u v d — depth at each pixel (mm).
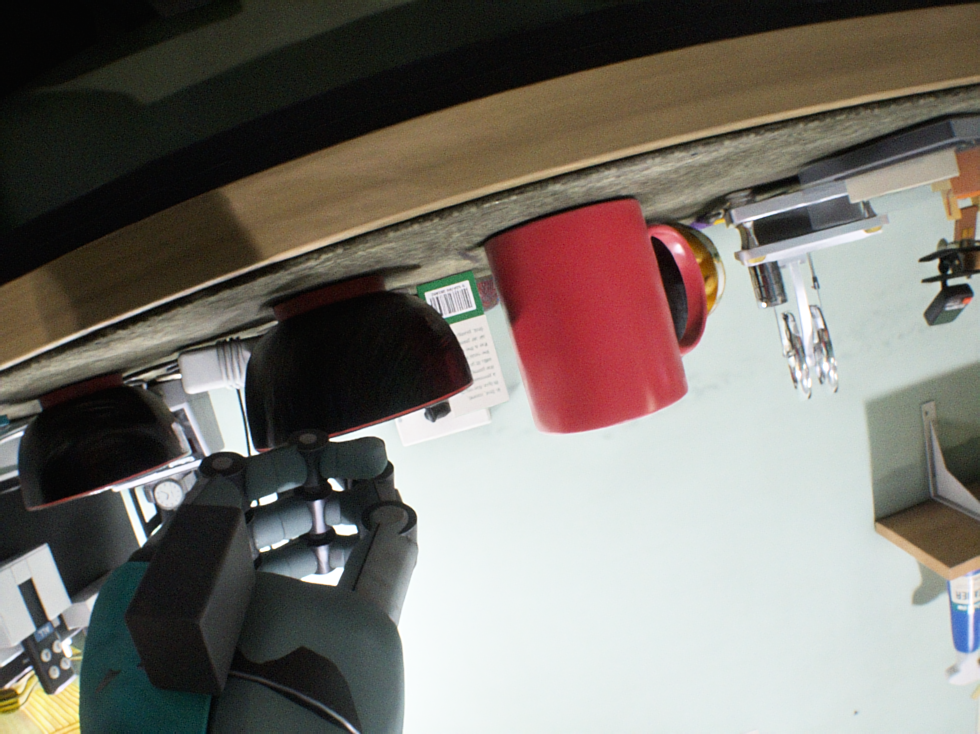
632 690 865
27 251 257
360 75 789
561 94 199
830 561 829
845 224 389
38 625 501
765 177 360
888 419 803
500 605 859
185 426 629
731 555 835
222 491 167
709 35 210
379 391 268
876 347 793
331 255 218
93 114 811
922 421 800
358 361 268
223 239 210
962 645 704
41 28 535
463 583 858
